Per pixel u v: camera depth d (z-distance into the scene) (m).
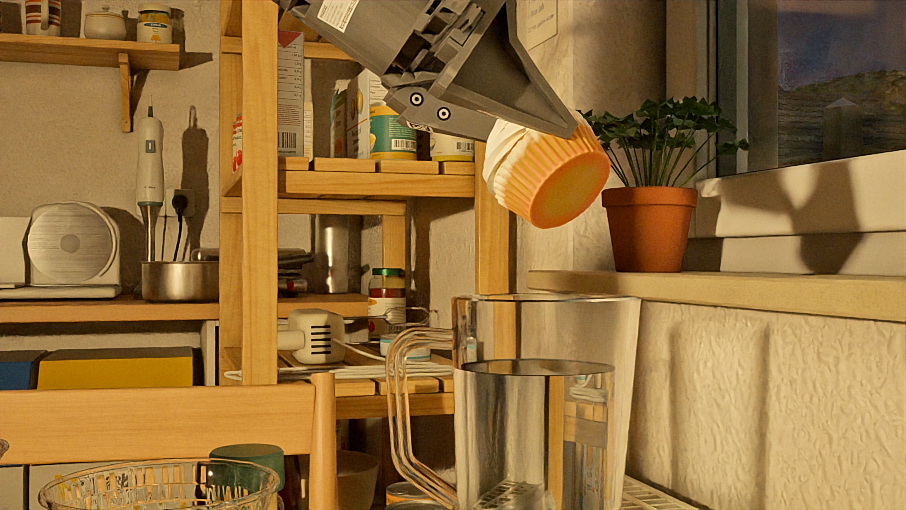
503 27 0.471
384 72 0.499
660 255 0.954
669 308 0.919
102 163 2.234
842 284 0.616
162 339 2.272
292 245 2.363
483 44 0.476
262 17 1.201
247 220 1.195
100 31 2.076
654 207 0.947
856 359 0.668
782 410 0.749
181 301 1.803
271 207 1.203
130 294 2.252
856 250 0.854
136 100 2.257
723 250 1.060
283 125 1.302
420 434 1.835
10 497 1.739
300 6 0.492
